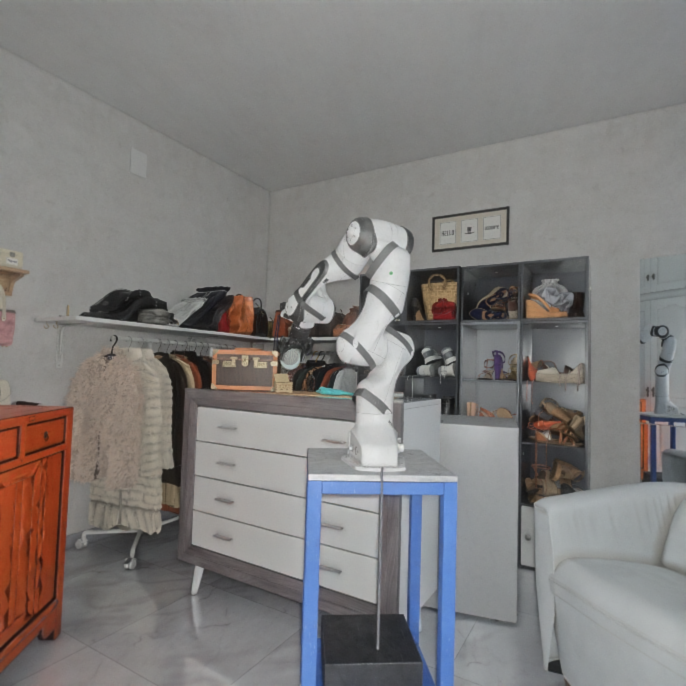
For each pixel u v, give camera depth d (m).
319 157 3.523
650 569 1.593
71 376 2.694
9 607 1.516
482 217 3.230
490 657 1.780
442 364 3.084
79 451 2.548
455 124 2.994
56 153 2.618
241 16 2.123
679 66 2.371
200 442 2.165
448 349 2.904
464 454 2.105
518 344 2.681
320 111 2.890
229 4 2.055
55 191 2.614
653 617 1.257
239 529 2.011
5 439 1.460
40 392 2.548
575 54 2.306
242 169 3.782
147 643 1.802
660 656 1.215
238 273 3.890
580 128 2.955
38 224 2.537
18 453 1.524
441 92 2.655
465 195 3.312
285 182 4.022
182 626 1.925
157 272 3.199
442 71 2.469
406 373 3.017
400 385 3.379
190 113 2.960
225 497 2.064
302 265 4.011
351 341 1.285
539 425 2.688
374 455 1.236
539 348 2.940
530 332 2.913
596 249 2.870
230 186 3.806
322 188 3.949
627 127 2.822
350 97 2.731
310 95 2.723
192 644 1.804
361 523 1.708
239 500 2.020
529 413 2.887
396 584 1.612
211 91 2.714
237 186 3.876
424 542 1.837
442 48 2.293
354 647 1.286
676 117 2.698
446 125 3.009
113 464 2.385
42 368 2.557
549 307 2.622
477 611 2.051
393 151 3.390
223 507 2.067
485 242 3.210
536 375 2.661
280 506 1.904
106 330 2.879
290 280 4.068
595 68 2.407
